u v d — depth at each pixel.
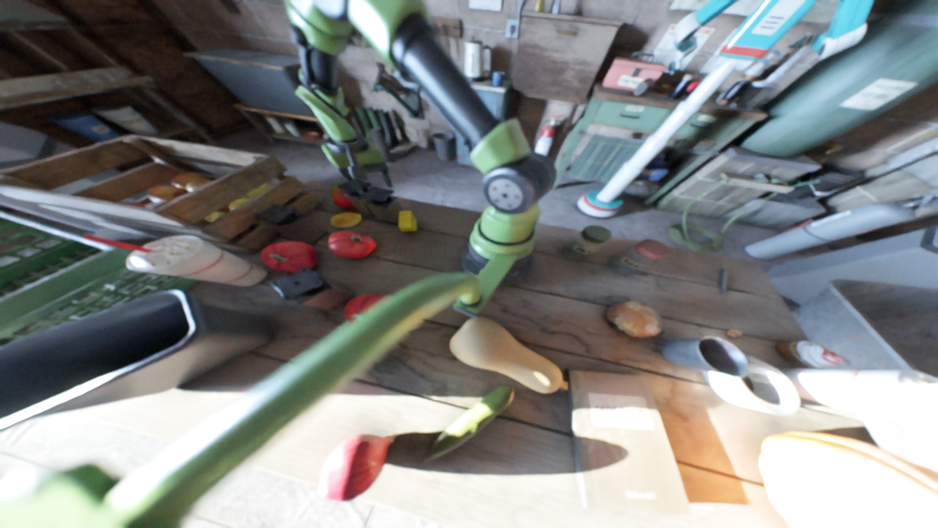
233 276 0.374
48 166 0.380
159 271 0.297
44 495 0.055
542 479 0.274
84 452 0.745
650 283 0.487
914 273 0.961
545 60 1.311
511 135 0.189
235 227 0.414
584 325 0.411
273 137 2.183
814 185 1.542
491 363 0.289
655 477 0.271
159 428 0.280
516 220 0.267
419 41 0.158
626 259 0.451
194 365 0.288
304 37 0.194
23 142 0.871
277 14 1.535
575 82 1.381
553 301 0.440
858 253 1.116
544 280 0.472
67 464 0.060
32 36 1.306
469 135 0.201
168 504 0.057
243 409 0.069
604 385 0.334
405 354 0.357
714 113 1.205
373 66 1.715
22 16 1.152
